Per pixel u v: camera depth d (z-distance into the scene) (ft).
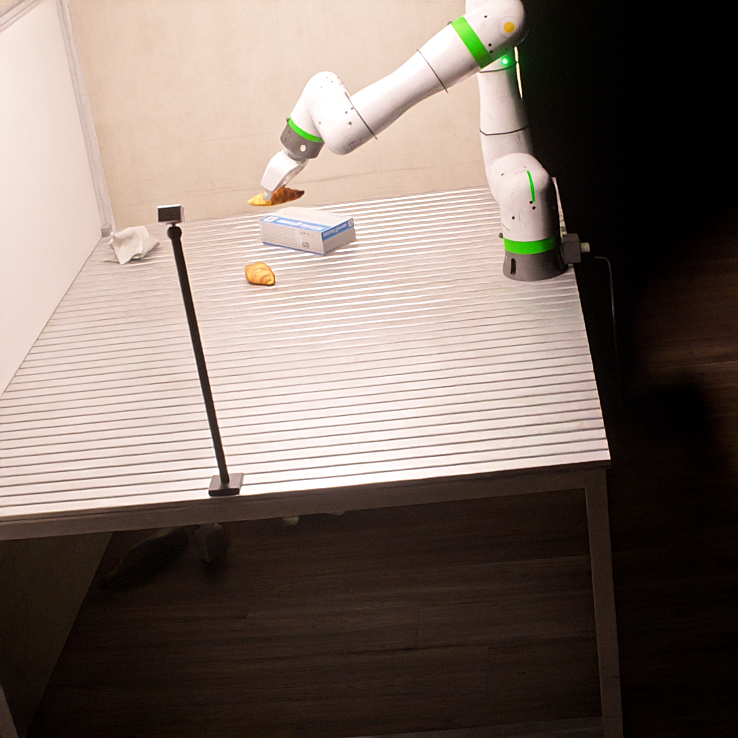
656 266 18.155
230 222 13.374
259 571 13.002
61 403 10.242
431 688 11.106
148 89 13.539
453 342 10.240
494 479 8.519
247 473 8.917
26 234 11.425
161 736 10.999
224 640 12.084
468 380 9.653
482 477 8.536
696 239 18.803
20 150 11.455
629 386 15.268
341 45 13.224
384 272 11.659
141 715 11.276
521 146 11.300
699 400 14.753
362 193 13.816
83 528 8.861
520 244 10.988
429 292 11.143
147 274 12.422
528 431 8.887
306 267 12.015
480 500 13.591
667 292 17.368
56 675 11.920
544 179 10.821
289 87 13.431
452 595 12.229
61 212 12.389
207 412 8.557
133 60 13.430
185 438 9.463
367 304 11.099
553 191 10.893
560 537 12.805
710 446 13.866
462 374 9.749
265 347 10.630
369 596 12.394
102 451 9.458
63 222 12.420
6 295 10.836
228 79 13.442
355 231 12.651
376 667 11.454
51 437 9.758
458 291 11.079
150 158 13.829
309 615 12.256
